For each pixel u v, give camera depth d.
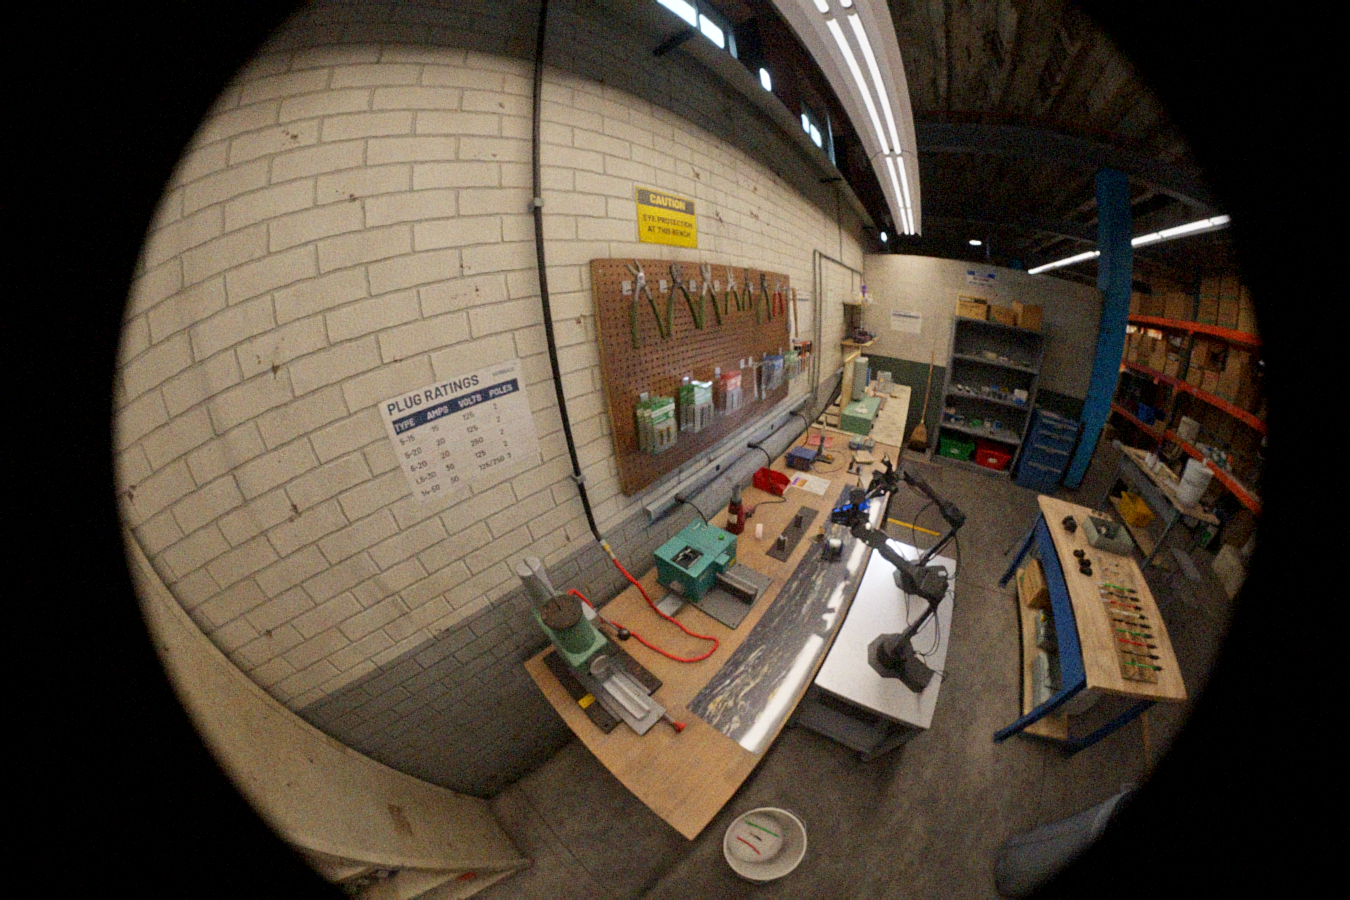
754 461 1.818
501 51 0.324
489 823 0.483
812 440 2.211
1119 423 2.697
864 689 0.764
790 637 0.874
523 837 0.512
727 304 1.120
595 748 0.551
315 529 0.336
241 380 0.183
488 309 0.593
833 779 0.795
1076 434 1.835
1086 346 1.710
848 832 0.522
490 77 0.350
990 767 0.505
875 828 0.497
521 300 0.650
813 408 2.534
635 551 1.172
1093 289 1.428
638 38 0.545
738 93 0.988
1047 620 0.902
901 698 0.686
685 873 0.451
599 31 0.451
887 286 3.349
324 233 0.255
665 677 0.780
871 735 0.845
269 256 0.175
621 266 0.813
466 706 0.632
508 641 0.767
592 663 0.605
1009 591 1.432
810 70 1.522
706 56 0.655
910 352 3.458
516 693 0.797
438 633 0.580
